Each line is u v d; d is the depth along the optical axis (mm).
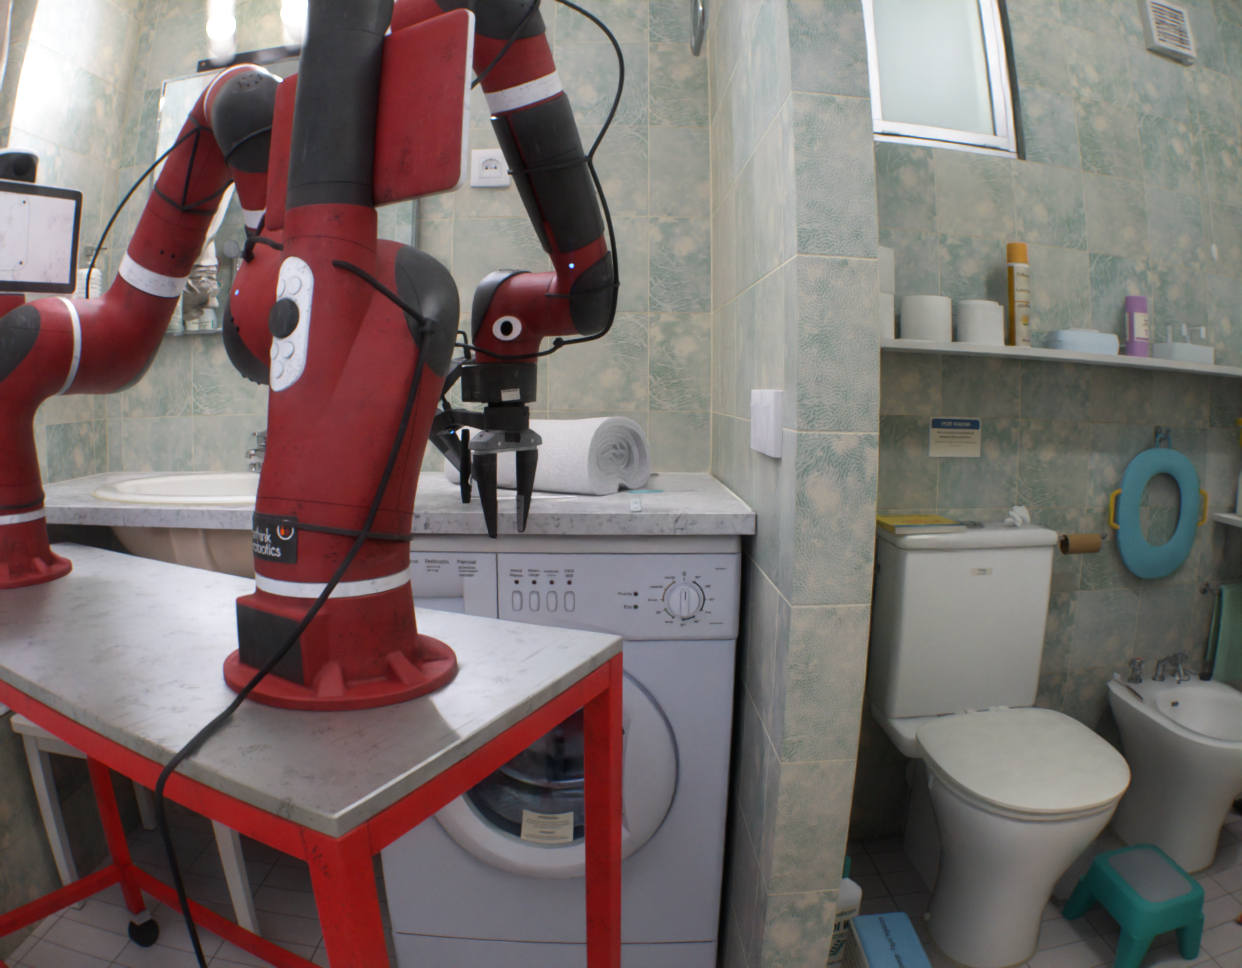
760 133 1147
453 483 1597
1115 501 1823
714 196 1691
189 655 715
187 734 538
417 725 595
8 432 898
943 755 1390
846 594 995
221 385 1766
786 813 1026
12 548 923
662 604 1281
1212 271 1762
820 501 983
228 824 492
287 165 719
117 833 1272
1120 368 1788
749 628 1292
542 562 1271
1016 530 1652
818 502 983
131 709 570
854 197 944
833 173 941
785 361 1034
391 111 645
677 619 1283
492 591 1275
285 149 720
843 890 1364
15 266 924
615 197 1736
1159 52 1692
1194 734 1431
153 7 1652
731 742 1334
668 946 1365
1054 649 1861
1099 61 1700
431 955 1364
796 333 968
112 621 801
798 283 955
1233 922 1240
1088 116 1718
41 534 977
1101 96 1711
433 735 578
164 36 1664
